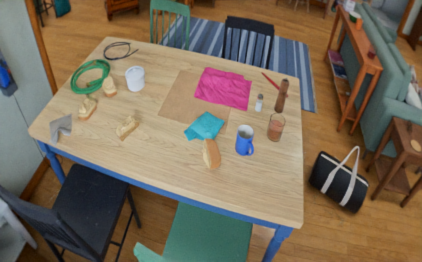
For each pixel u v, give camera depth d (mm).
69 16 3742
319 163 1855
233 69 1573
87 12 3831
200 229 1223
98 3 4079
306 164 2132
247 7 4227
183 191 1016
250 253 1618
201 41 3305
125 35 3328
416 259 1565
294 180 1076
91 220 1186
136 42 1714
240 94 1417
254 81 1511
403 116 1771
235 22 1796
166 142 1160
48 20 3663
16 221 1243
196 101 1350
